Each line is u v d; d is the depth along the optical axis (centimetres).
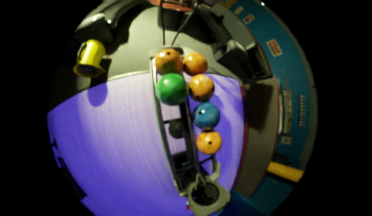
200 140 47.2
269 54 155.8
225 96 125.9
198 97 46.7
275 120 75.3
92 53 25.9
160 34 83.5
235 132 139.3
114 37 51.4
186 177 69.9
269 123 89.4
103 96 59.8
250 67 209.4
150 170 79.3
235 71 148.3
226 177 141.7
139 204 61.3
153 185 78.2
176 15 54.5
